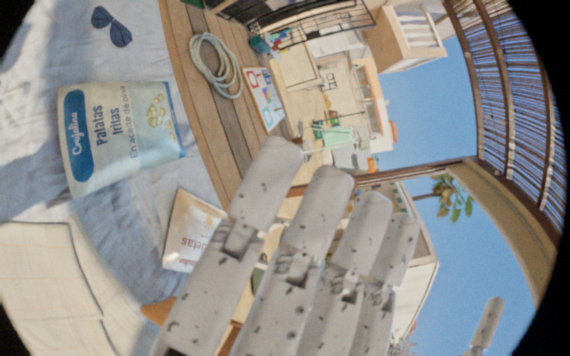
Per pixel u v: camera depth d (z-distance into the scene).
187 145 0.431
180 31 0.409
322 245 0.054
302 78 3.610
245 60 0.767
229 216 0.538
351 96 10.345
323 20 2.852
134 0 0.232
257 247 0.053
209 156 0.501
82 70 0.173
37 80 0.083
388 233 0.065
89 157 0.186
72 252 0.149
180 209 0.356
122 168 0.245
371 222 0.057
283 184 0.057
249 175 0.057
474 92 0.787
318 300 0.053
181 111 0.420
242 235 0.054
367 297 0.056
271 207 0.055
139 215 0.293
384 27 2.643
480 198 0.670
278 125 0.995
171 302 0.270
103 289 0.185
